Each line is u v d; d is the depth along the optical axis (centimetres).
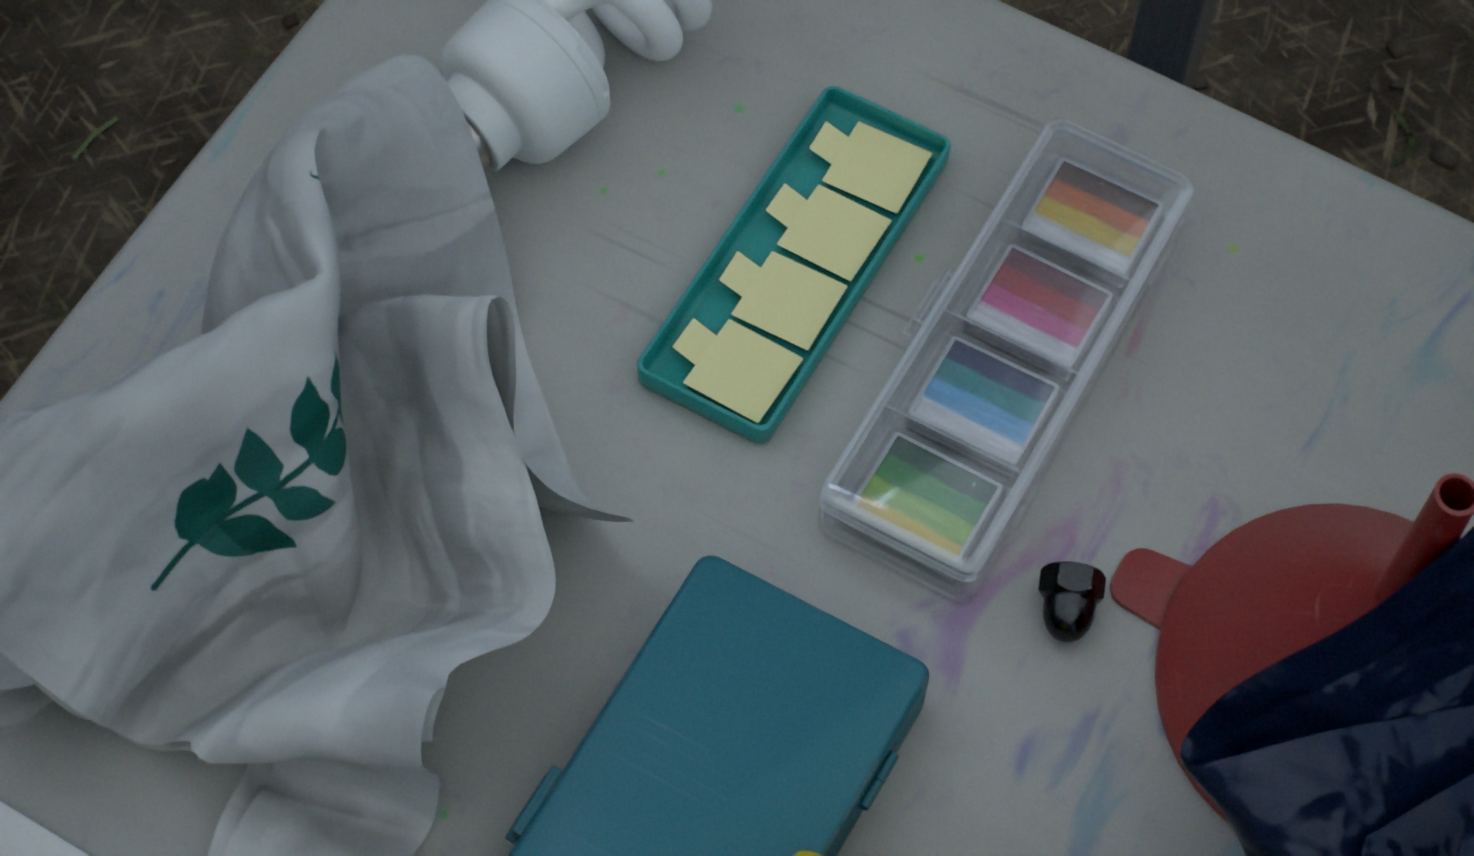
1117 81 81.2
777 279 76.6
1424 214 78.8
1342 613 65.8
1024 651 71.0
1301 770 63.0
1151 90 81.0
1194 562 72.5
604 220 78.1
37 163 168.8
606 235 77.8
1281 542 70.3
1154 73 81.7
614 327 76.2
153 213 78.4
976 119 80.3
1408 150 171.2
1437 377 75.8
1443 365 76.0
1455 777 65.5
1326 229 78.4
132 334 75.8
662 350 75.5
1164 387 75.4
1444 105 173.3
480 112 75.4
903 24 82.2
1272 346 76.2
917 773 69.2
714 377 74.8
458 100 75.5
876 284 77.1
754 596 69.1
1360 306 77.0
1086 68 81.4
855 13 82.3
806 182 78.7
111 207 167.0
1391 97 173.5
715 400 74.7
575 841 65.5
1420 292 77.3
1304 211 78.8
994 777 69.1
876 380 75.4
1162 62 129.9
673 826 65.8
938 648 71.1
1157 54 129.6
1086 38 175.4
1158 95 80.9
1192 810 68.7
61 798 68.2
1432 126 172.3
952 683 70.5
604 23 81.2
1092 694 70.4
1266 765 62.8
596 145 79.5
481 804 68.5
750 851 65.4
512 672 70.5
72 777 68.5
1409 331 76.6
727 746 66.9
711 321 76.1
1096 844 68.2
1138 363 75.8
